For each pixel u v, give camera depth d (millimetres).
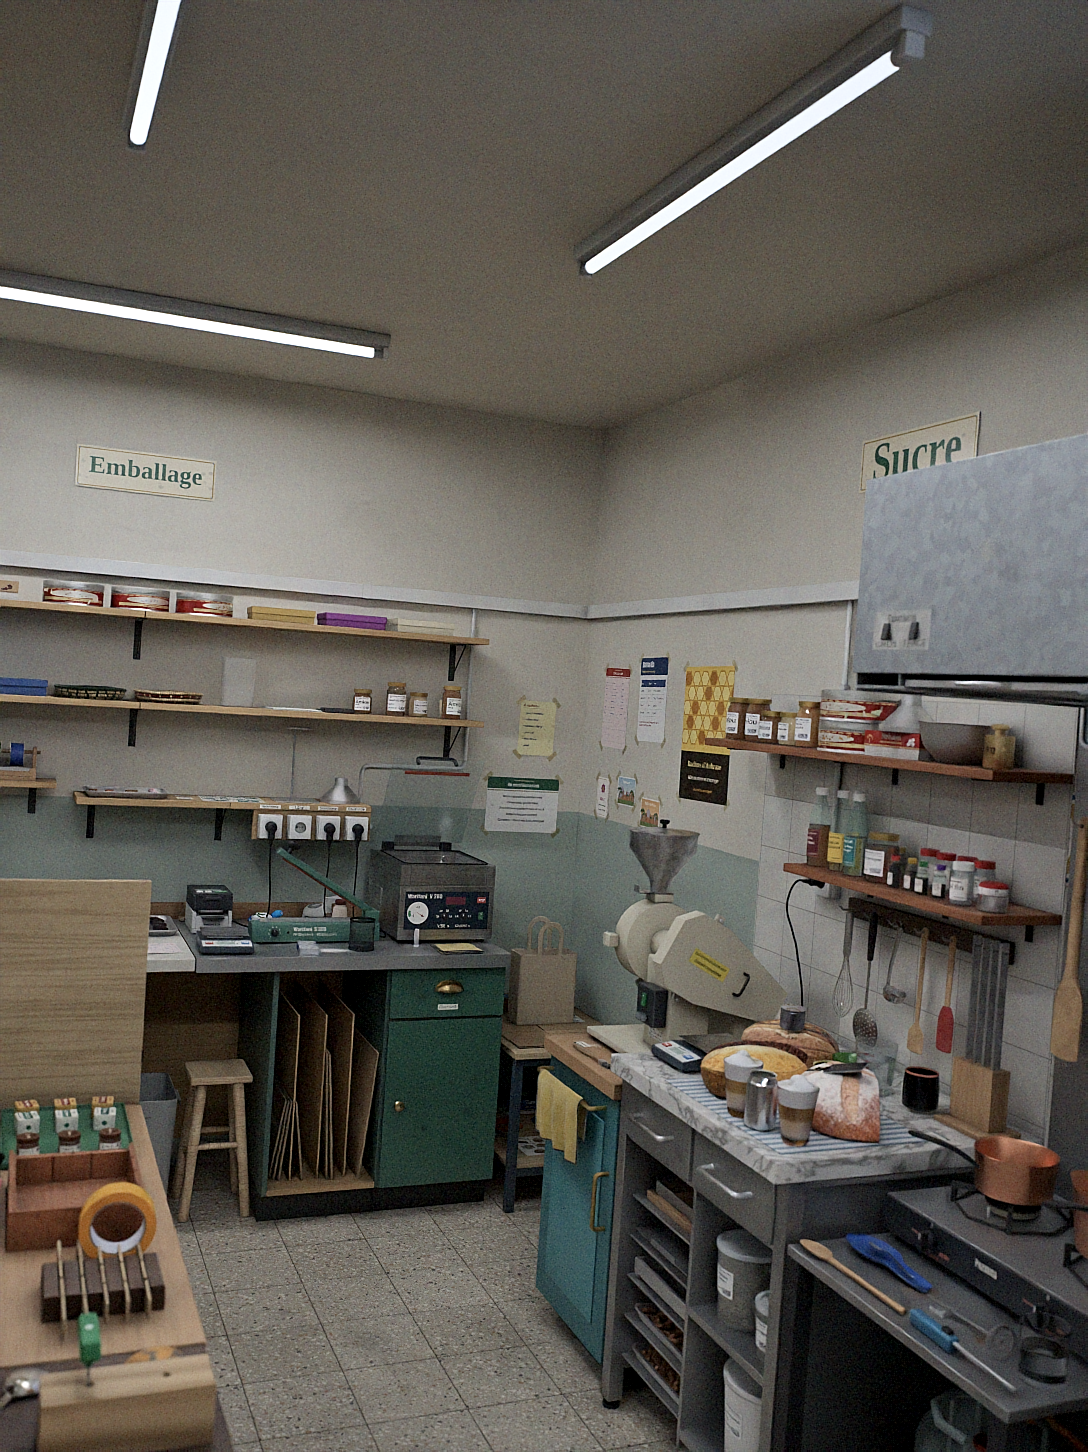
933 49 2041
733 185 2627
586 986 5000
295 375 4529
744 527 4075
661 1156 3013
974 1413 2481
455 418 4876
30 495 4340
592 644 5108
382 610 4810
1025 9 1910
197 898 4329
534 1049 4422
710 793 4183
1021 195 2581
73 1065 2628
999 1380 2026
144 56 2164
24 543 4341
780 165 2515
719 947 3395
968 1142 2720
